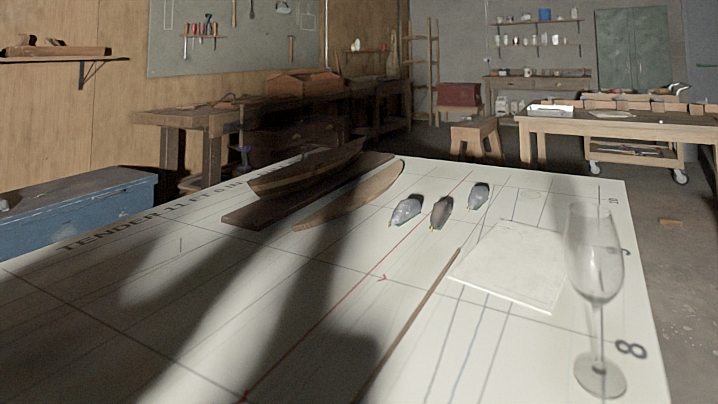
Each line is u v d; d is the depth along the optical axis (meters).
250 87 3.812
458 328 0.611
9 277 0.789
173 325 0.634
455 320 0.630
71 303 0.699
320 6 4.855
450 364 0.542
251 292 0.717
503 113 5.890
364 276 0.760
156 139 2.982
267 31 4.025
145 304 0.690
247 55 3.778
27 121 2.316
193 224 1.017
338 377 0.524
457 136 3.105
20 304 0.700
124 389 0.514
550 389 0.498
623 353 0.554
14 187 2.251
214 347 0.584
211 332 0.616
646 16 5.030
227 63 3.569
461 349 0.568
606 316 0.631
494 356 0.554
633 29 5.086
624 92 3.818
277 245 0.892
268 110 3.092
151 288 0.738
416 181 1.312
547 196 1.151
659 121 2.350
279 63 4.153
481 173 1.382
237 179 1.381
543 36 5.887
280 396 0.497
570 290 0.701
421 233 0.934
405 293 0.703
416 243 0.886
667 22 4.922
